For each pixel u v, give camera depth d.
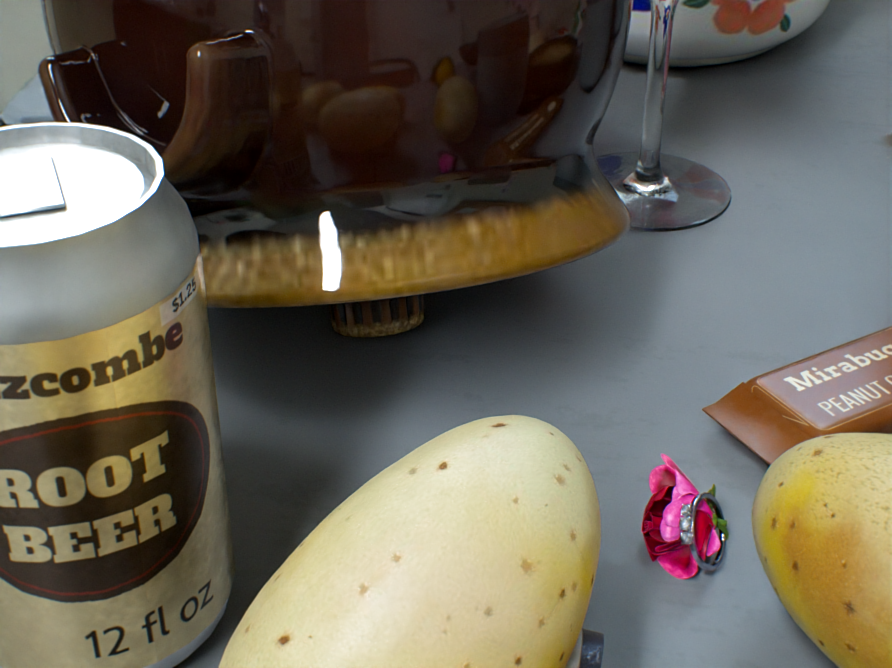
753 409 0.399
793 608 0.315
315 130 0.353
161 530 0.299
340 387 0.428
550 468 0.277
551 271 0.487
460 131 0.361
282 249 0.366
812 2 0.622
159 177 0.279
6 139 0.299
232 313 0.463
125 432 0.280
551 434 0.286
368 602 0.257
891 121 0.593
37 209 0.273
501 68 0.358
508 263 0.370
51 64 0.357
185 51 0.349
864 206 0.528
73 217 0.271
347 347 0.446
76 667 0.308
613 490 0.387
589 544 0.281
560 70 0.372
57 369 0.266
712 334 0.453
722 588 0.354
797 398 0.396
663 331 0.455
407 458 0.282
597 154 0.565
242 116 0.344
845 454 0.310
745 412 0.400
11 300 0.258
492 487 0.269
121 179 0.285
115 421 0.277
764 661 0.333
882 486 0.297
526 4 0.356
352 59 0.344
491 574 0.262
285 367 0.437
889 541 0.289
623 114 0.598
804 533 0.307
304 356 0.442
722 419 0.400
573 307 0.467
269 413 0.417
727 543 0.368
